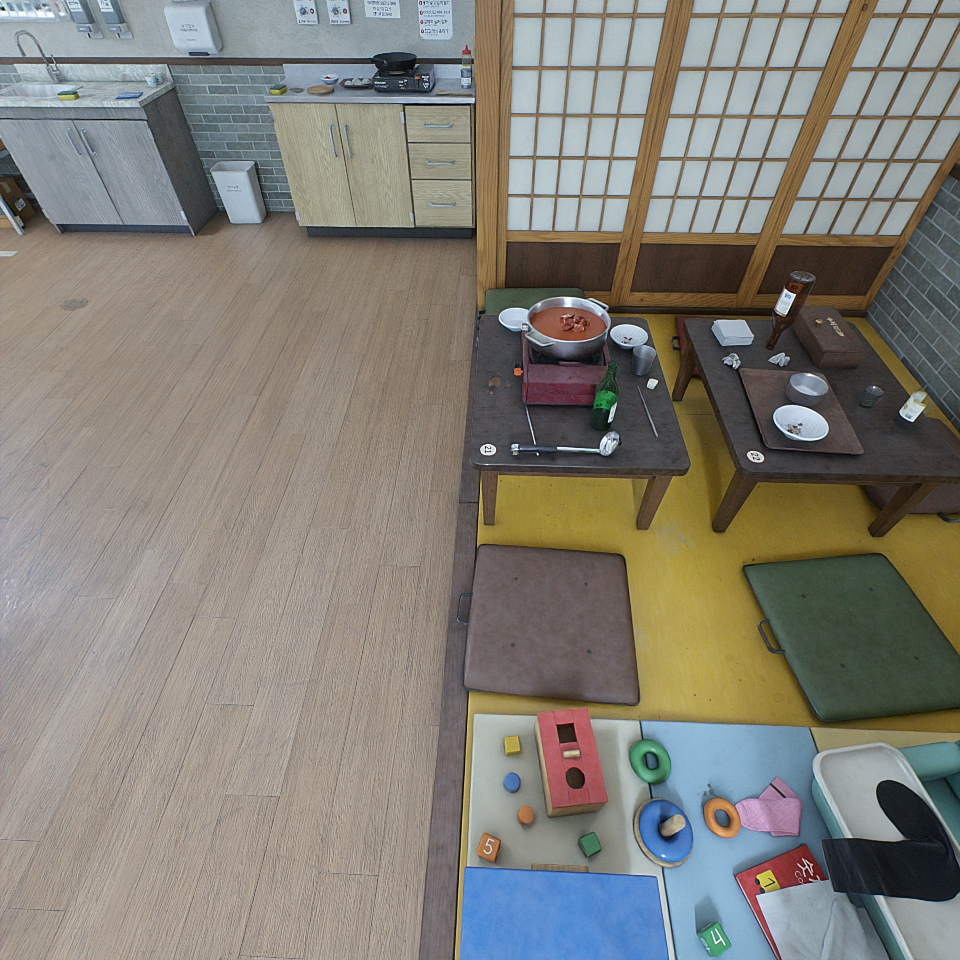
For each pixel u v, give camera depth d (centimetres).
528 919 82.4
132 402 257.6
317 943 125.4
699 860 109.6
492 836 109.4
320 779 148.4
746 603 151.0
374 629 178.3
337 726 157.7
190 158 371.8
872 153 201.9
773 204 215.7
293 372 273.0
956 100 188.6
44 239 377.9
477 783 119.2
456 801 118.6
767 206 217.6
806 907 103.2
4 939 126.1
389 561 196.2
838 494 177.8
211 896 131.3
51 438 241.0
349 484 221.6
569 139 202.5
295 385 265.9
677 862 108.1
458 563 160.4
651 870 108.5
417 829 140.4
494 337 182.6
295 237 378.3
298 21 321.3
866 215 218.6
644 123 196.6
